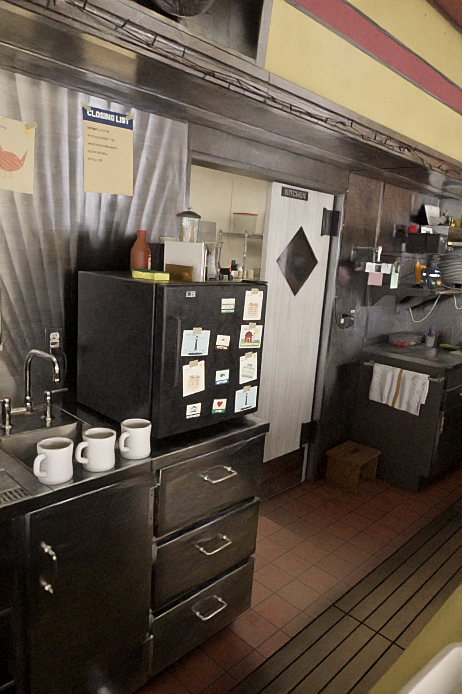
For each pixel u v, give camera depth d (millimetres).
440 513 3069
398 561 2544
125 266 1979
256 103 1733
